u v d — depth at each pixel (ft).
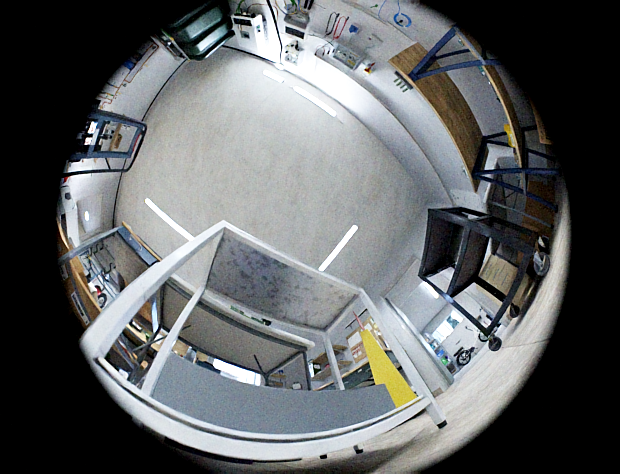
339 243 8.716
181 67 3.039
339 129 6.718
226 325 2.164
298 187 7.452
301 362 9.859
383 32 1.230
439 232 3.705
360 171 7.613
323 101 6.062
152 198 5.958
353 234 8.731
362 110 5.654
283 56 3.588
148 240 6.648
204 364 2.344
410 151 6.049
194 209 6.837
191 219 6.967
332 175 7.494
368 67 2.811
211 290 2.035
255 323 2.280
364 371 4.198
